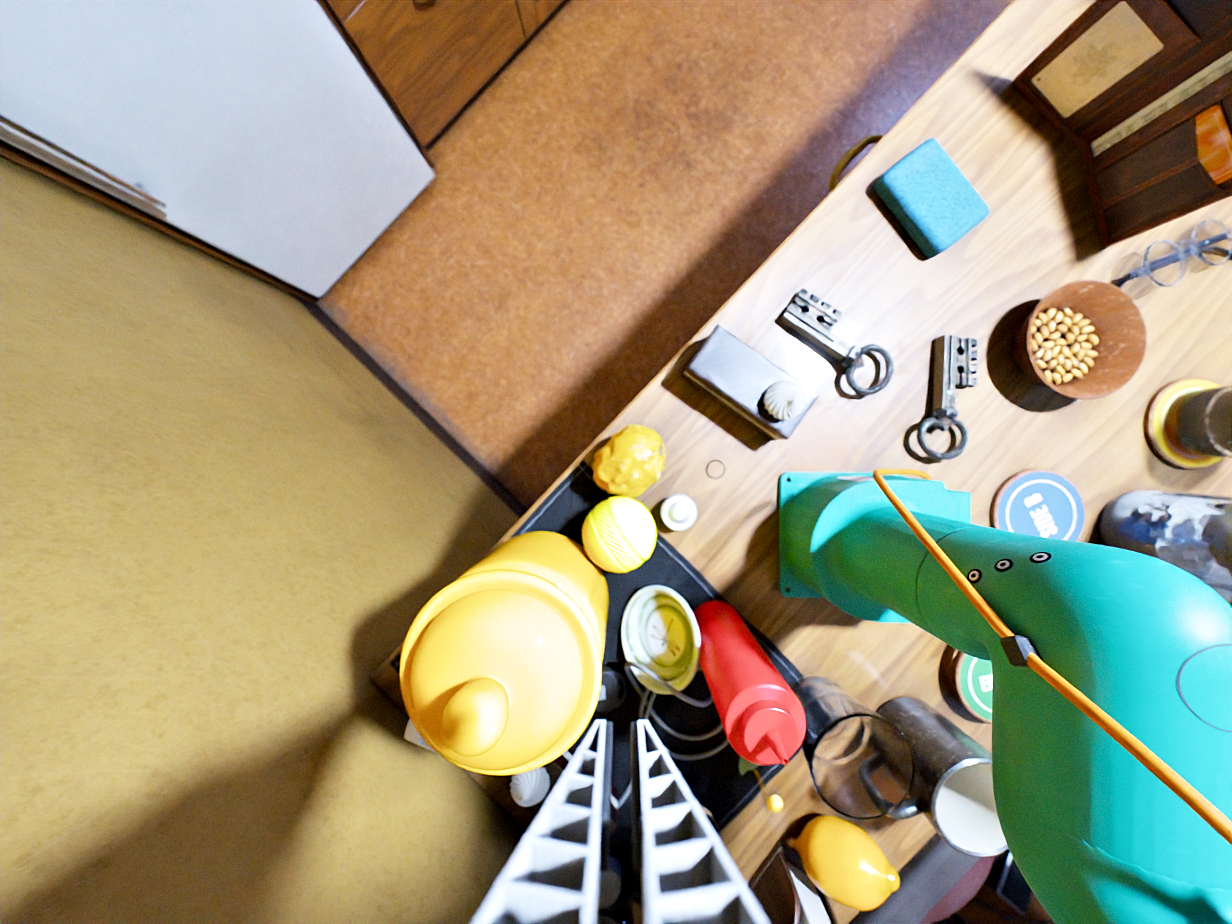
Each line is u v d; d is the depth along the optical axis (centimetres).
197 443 52.0
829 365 43.8
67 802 23.7
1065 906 17.4
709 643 36.1
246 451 57.6
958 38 134.9
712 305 135.6
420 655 26.4
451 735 22.3
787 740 26.9
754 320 43.8
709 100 135.5
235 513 48.1
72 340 49.8
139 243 80.4
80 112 68.5
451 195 136.1
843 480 39.4
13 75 61.2
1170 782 13.9
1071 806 17.6
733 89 135.4
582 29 135.7
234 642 37.1
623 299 135.8
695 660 36.8
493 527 104.2
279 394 76.1
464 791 42.7
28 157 69.9
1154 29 34.4
